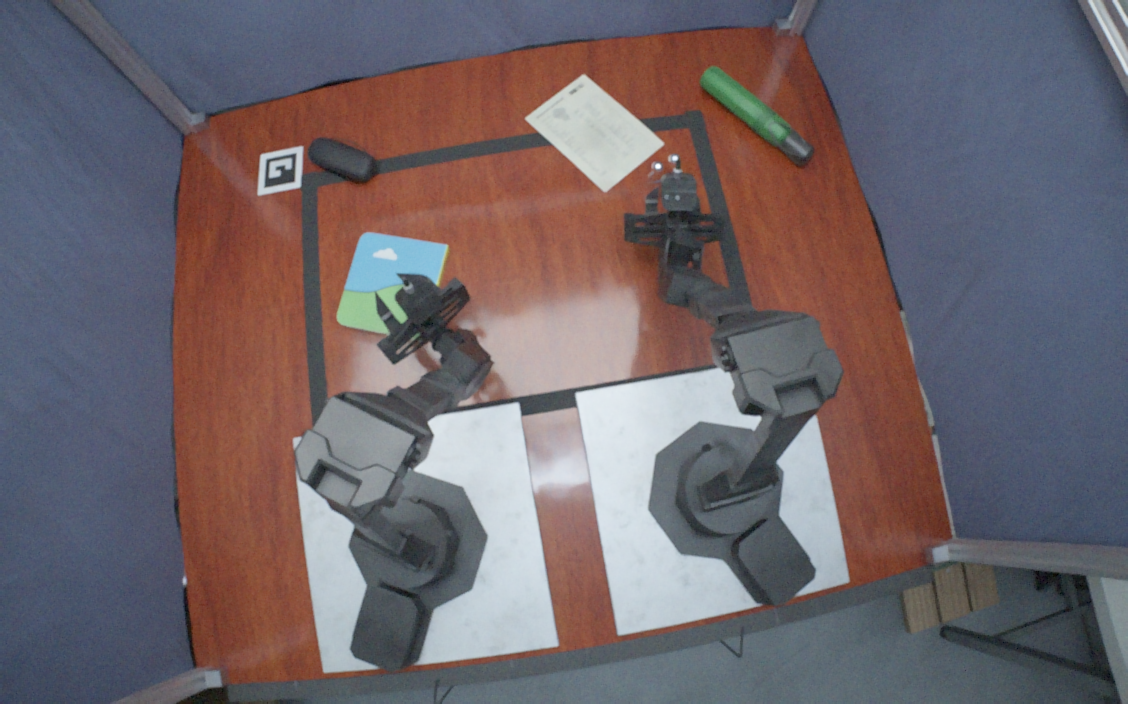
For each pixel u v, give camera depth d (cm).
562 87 113.0
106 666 69.2
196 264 104.2
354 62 109.1
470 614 89.6
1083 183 58.5
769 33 117.1
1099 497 61.8
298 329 101.4
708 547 91.4
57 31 75.8
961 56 73.5
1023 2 60.7
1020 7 61.3
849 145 110.2
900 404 99.0
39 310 68.6
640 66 114.4
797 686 165.1
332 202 107.1
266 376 99.4
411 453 54.4
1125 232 53.9
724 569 91.5
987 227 76.7
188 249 105.0
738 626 90.9
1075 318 62.9
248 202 107.2
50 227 72.3
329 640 88.1
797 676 165.8
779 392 55.2
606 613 91.1
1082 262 60.2
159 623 82.4
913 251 96.2
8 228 65.1
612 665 167.0
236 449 96.3
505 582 90.8
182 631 87.6
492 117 111.3
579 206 106.9
